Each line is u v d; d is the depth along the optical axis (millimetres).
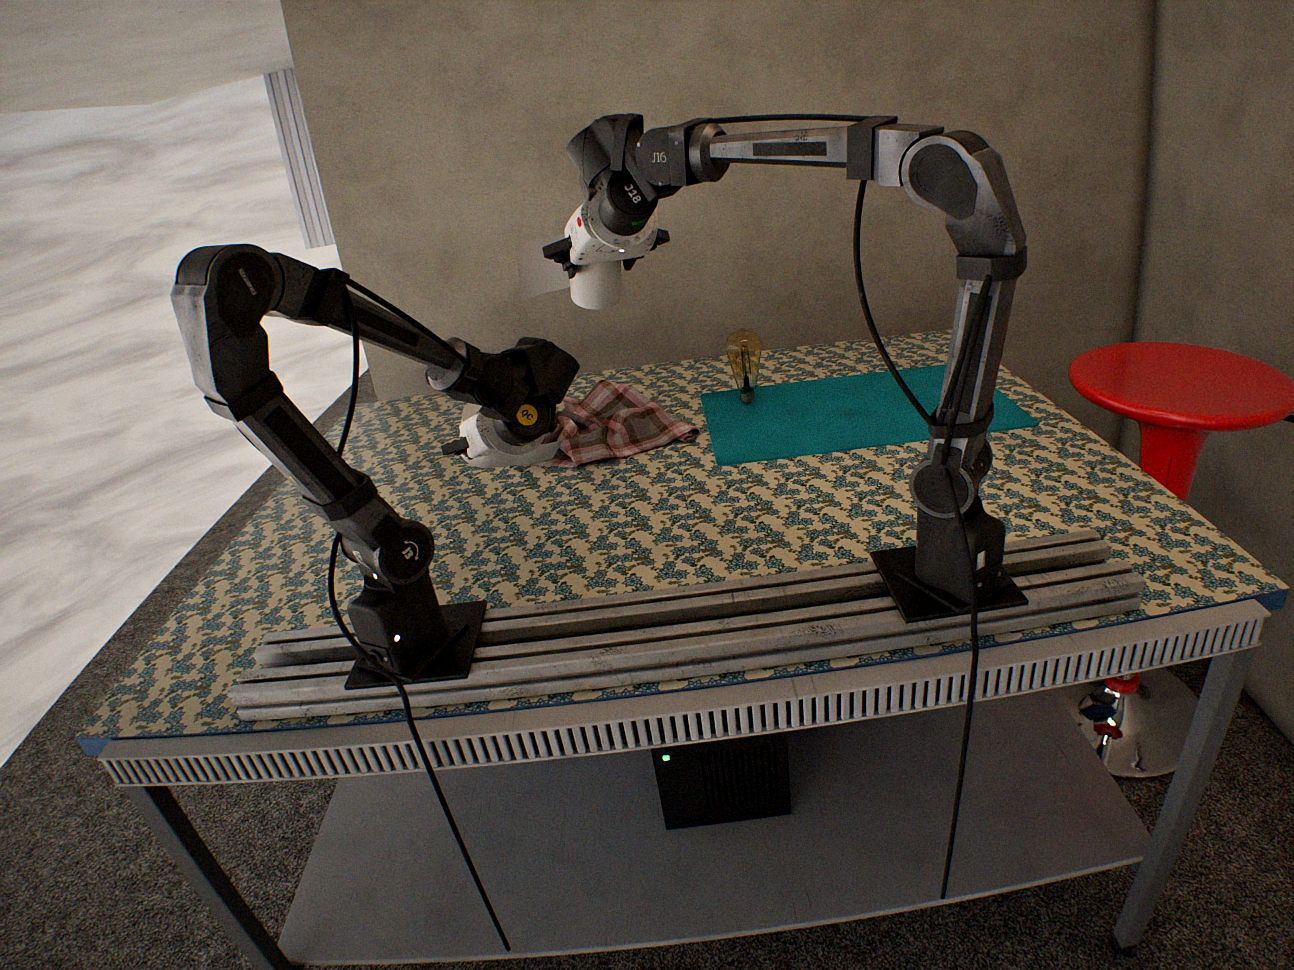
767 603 804
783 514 1030
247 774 736
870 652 757
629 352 1838
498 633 801
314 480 633
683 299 1787
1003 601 733
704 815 1175
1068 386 1924
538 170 1643
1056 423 1190
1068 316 1840
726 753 1116
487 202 1668
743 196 1688
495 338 1807
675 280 1766
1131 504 946
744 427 1302
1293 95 1179
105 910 1324
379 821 1249
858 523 987
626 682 754
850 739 1316
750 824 1179
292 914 1083
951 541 725
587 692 754
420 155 1614
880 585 803
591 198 889
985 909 1210
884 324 1833
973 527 708
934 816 1146
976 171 565
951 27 1538
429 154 1614
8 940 1240
